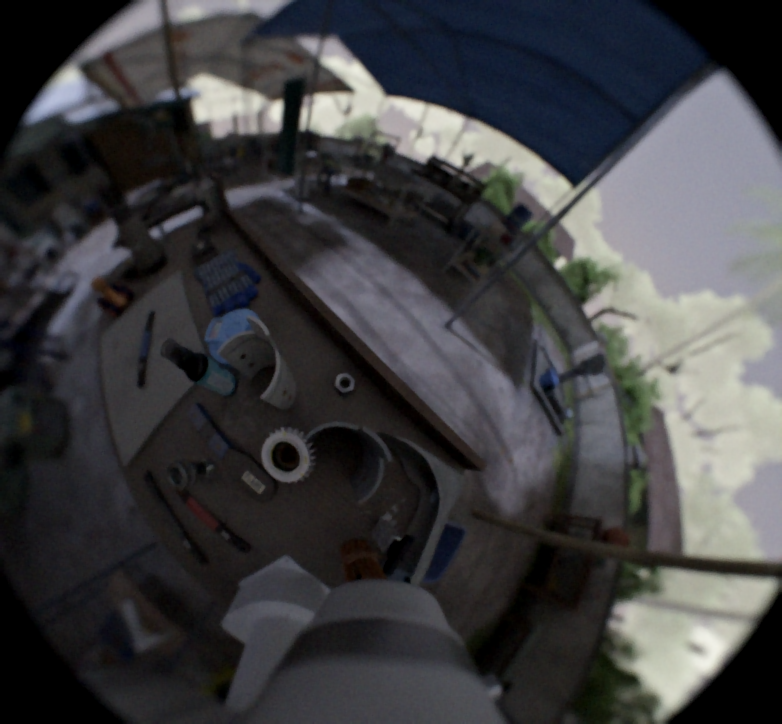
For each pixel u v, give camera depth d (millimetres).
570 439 2000
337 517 196
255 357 204
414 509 239
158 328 149
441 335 1515
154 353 136
